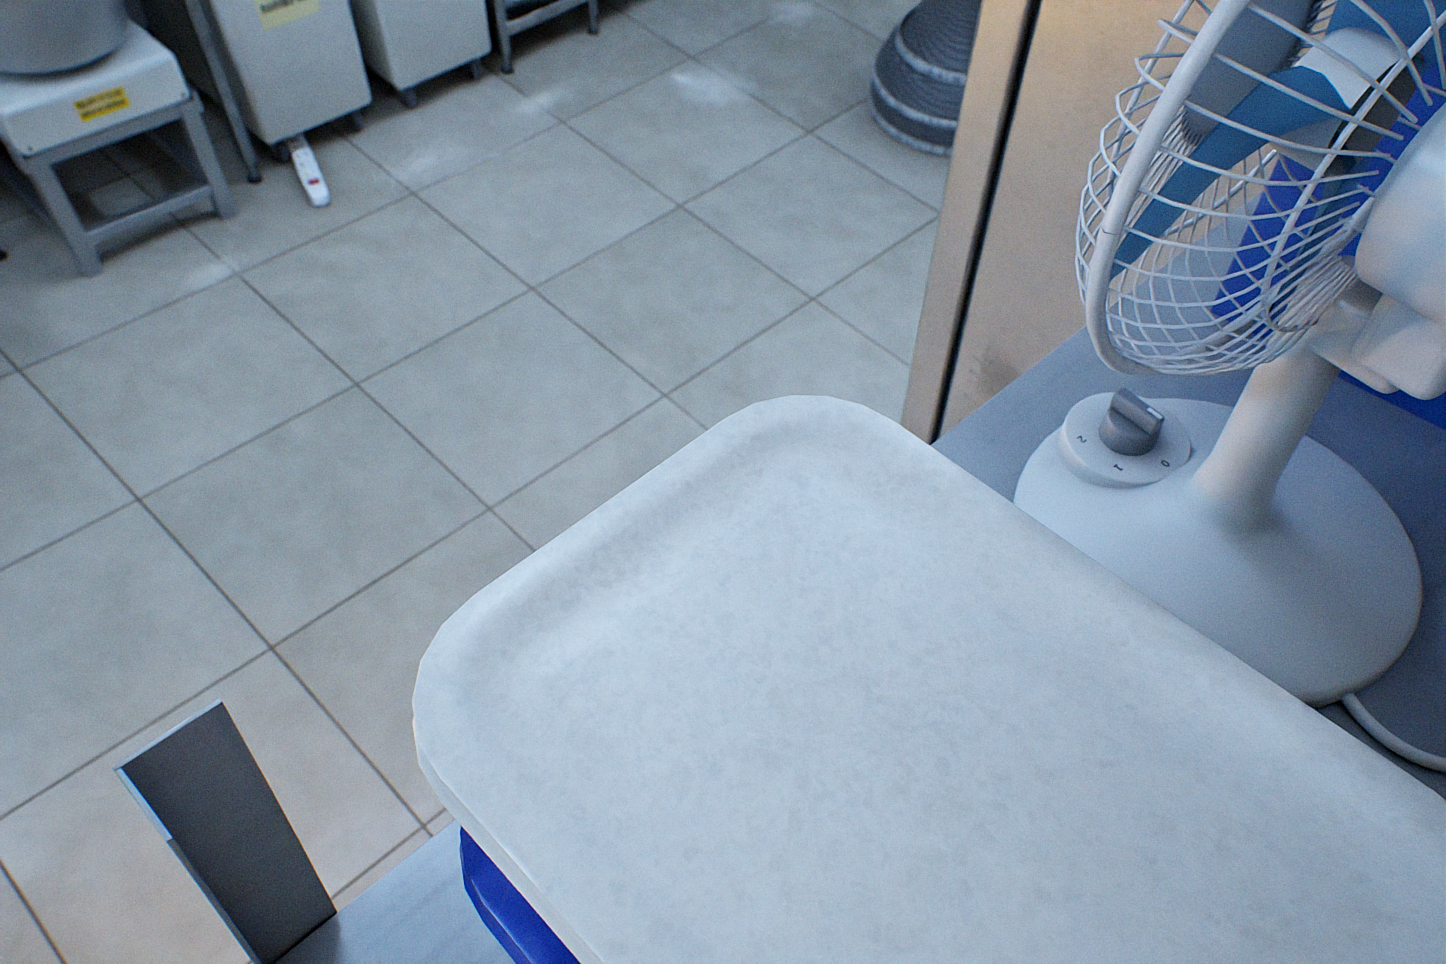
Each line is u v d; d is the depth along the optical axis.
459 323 3.155
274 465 2.835
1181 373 0.562
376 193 3.476
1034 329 1.363
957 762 0.395
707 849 0.374
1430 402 0.773
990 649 0.422
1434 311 0.491
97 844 2.270
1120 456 0.708
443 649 0.415
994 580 0.442
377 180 3.513
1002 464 0.750
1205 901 0.370
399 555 2.683
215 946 2.160
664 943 0.355
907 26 3.668
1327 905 0.371
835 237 3.426
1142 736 0.403
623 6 4.145
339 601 2.603
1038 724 0.404
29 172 2.969
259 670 2.496
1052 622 0.431
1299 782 0.396
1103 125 1.163
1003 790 0.389
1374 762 0.400
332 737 2.405
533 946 0.456
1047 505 0.705
